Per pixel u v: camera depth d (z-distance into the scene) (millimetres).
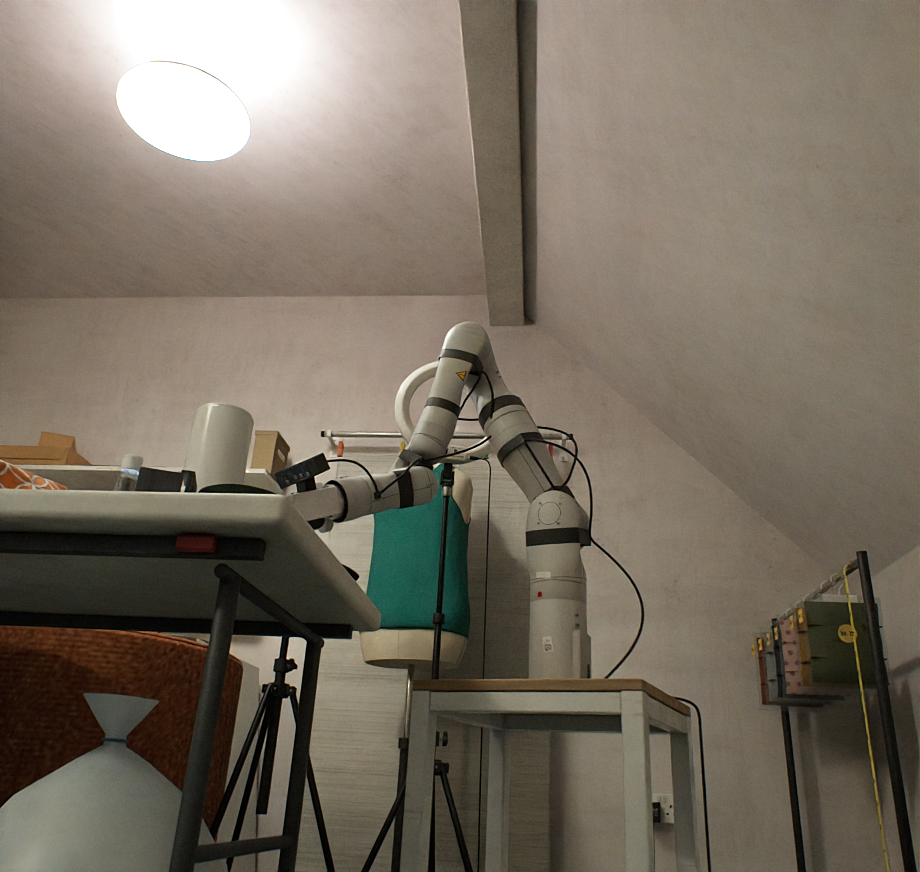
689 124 1974
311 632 1307
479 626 2926
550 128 2445
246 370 3571
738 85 1776
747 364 2473
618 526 3118
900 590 2530
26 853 920
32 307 3830
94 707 1105
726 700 2825
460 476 2748
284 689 2017
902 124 1533
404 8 2321
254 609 1326
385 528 2701
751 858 2622
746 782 2714
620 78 2056
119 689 1660
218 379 3566
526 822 2653
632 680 1090
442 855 2636
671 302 2571
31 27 2453
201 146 2456
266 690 1995
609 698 1095
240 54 2499
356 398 3460
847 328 2024
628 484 3184
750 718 2794
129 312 3763
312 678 1322
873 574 2728
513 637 2900
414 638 2498
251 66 2539
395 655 2504
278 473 1385
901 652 2517
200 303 3745
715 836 2658
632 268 2615
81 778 1019
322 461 1319
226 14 2373
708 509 3111
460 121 2695
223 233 3315
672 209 2249
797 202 1872
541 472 1471
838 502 2597
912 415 2053
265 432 3180
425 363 3498
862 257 1830
